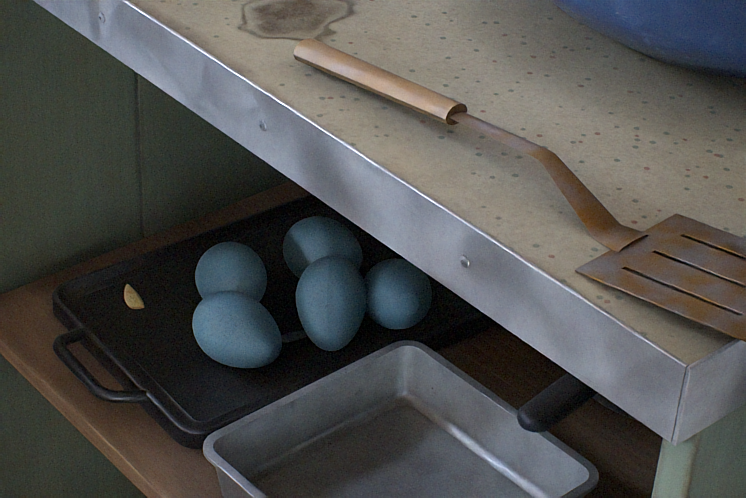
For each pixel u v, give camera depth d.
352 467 1.263
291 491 1.237
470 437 1.291
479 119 0.820
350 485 1.246
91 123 1.413
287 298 1.423
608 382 0.734
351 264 1.359
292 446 1.269
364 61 0.872
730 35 0.831
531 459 1.244
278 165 0.887
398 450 1.281
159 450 1.272
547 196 0.800
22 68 1.338
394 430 1.301
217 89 0.909
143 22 0.948
